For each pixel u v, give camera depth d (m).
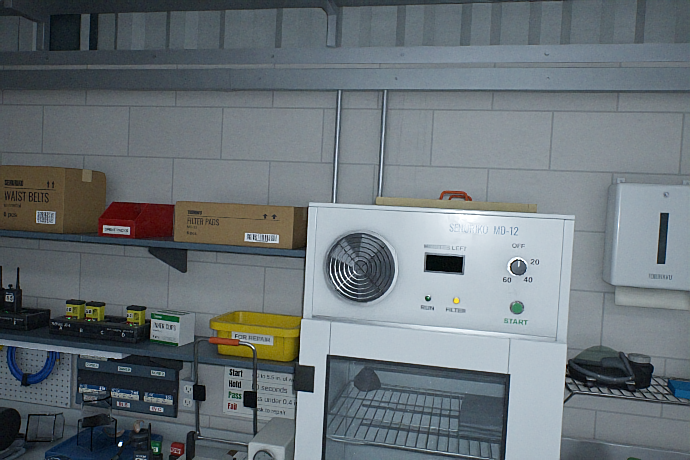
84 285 2.250
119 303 2.218
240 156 2.092
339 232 1.403
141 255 2.192
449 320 1.350
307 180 2.039
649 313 1.805
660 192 1.675
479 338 1.305
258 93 2.070
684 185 1.665
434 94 1.933
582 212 1.840
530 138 1.869
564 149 1.847
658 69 1.732
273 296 2.079
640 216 1.689
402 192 1.966
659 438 1.809
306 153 2.037
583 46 1.840
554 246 1.294
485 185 1.904
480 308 1.334
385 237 1.378
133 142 2.186
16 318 2.075
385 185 1.978
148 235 1.969
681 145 1.772
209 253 2.129
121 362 2.210
